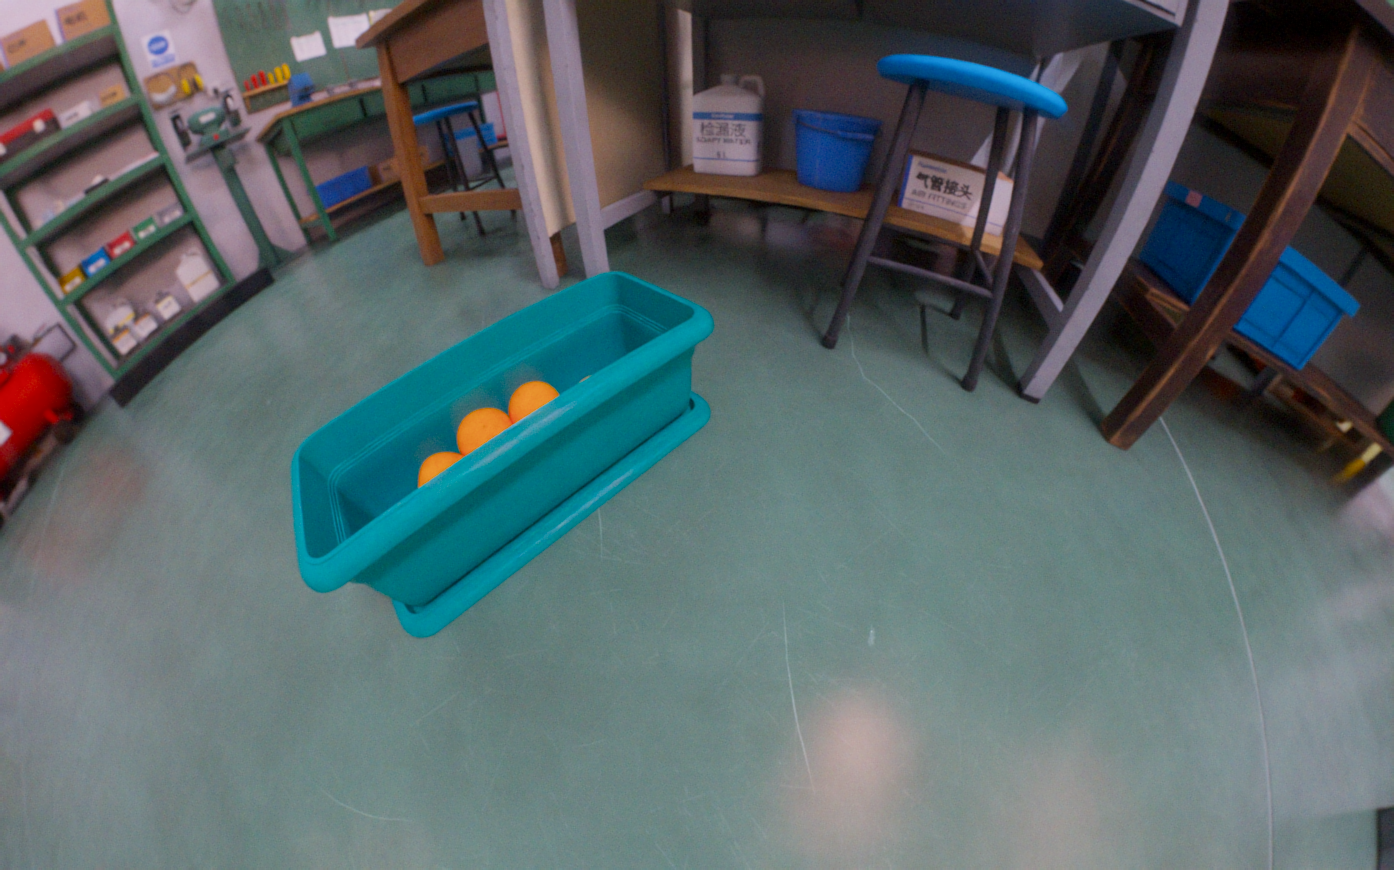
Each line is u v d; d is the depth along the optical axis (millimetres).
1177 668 227
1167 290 443
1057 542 378
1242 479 389
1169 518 370
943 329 717
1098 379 613
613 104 778
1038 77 530
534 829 212
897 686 296
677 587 380
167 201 856
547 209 742
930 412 548
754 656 328
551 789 239
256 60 929
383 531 242
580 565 395
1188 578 298
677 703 299
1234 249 233
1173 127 202
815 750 264
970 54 615
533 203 691
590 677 314
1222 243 308
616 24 652
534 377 510
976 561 377
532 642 334
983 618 330
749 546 411
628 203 830
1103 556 353
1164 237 462
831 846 203
